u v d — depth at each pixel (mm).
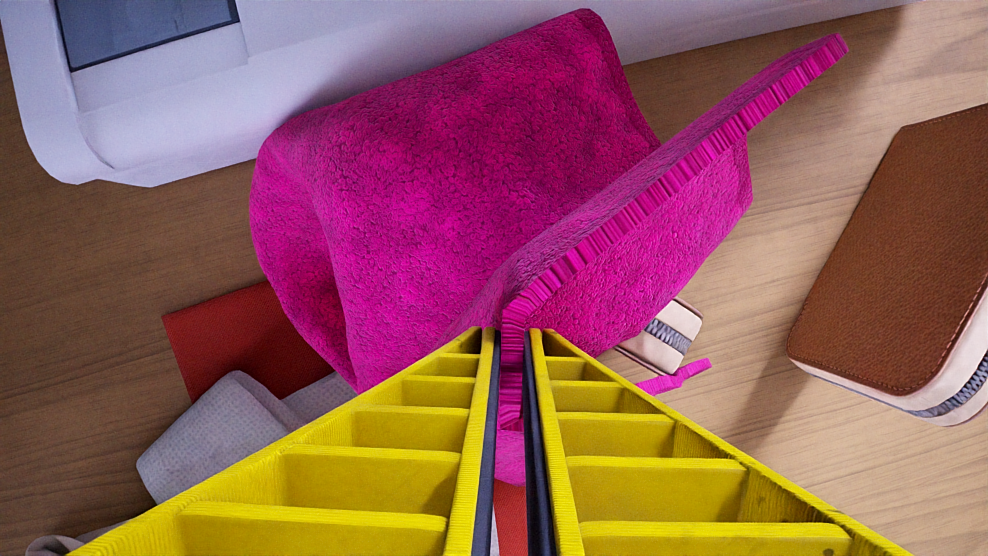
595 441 68
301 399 274
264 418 267
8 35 197
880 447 290
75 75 201
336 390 275
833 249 284
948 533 294
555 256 99
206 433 266
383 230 172
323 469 56
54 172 208
